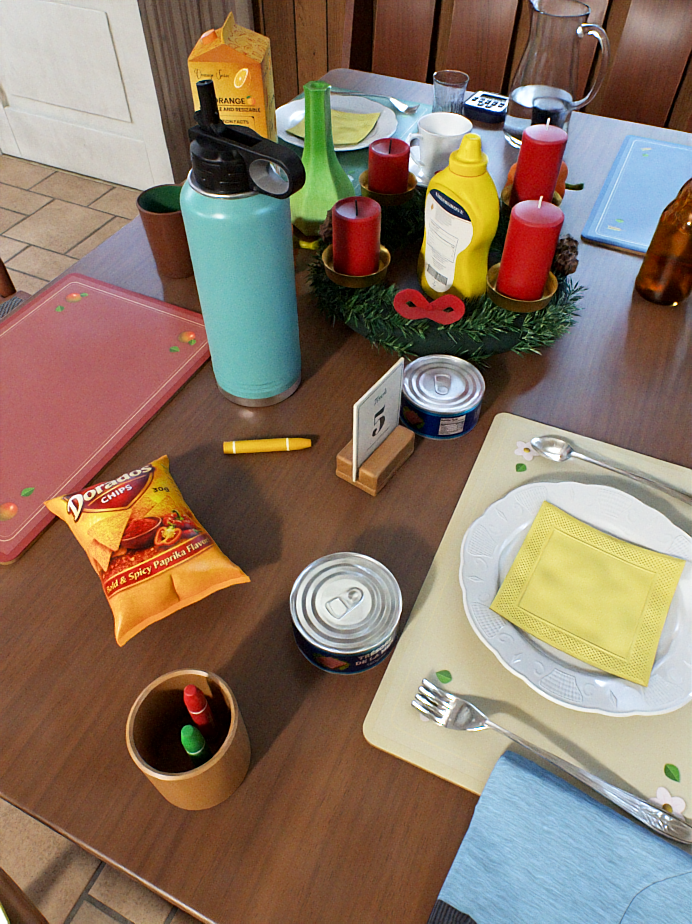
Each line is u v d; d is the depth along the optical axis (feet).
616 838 1.363
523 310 2.188
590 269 2.803
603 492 1.918
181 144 6.734
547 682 1.551
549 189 2.495
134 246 2.878
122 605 1.562
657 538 1.832
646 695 1.537
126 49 6.770
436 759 1.492
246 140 1.687
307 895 1.336
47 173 8.362
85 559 1.844
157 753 1.483
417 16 5.198
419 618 1.719
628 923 1.296
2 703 1.581
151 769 1.256
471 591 1.703
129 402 2.225
